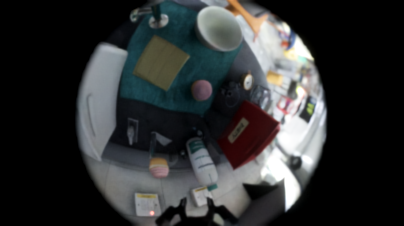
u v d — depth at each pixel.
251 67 0.248
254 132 0.262
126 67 0.119
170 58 0.152
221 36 0.140
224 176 0.429
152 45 0.114
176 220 0.116
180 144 0.356
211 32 0.132
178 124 0.287
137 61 0.126
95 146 0.061
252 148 0.252
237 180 0.430
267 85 0.347
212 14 0.079
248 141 0.275
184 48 0.153
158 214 0.100
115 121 0.168
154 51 0.126
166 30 0.106
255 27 0.171
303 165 1.254
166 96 0.213
